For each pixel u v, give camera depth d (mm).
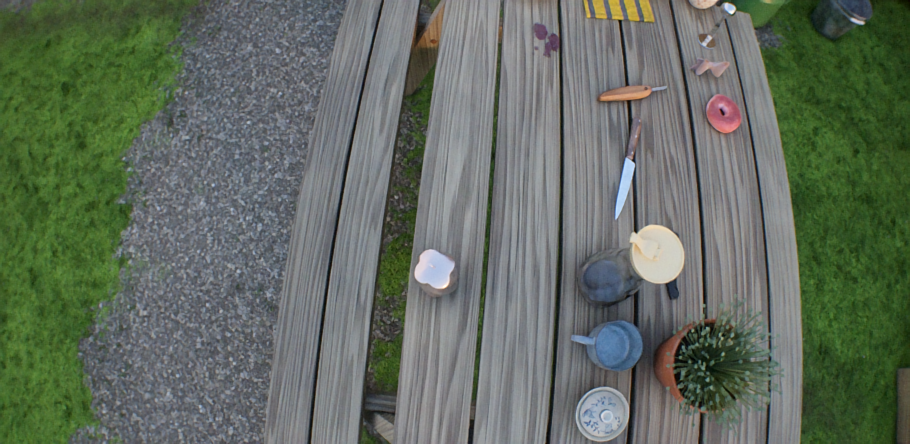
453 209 824
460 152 855
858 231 1549
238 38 1866
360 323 1062
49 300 1533
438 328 765
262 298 1531
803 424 1345
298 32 1858
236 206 1631
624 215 814
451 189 834
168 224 1617
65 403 1409
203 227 1610
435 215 821
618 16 943
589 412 664
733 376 599
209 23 1904
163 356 1471
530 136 862
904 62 1794
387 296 1527
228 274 1557
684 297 768
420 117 1715
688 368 574
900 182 1610
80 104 1812
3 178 1715
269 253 1576
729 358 598
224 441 1386
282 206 1626
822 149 1659
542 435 710
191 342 1486
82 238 1597
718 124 843
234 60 1829
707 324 656
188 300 1531
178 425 1399
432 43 1391
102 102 1792
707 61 863
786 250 1086
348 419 998
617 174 837
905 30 1891
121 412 1397
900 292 1465
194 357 1471
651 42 927
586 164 844
